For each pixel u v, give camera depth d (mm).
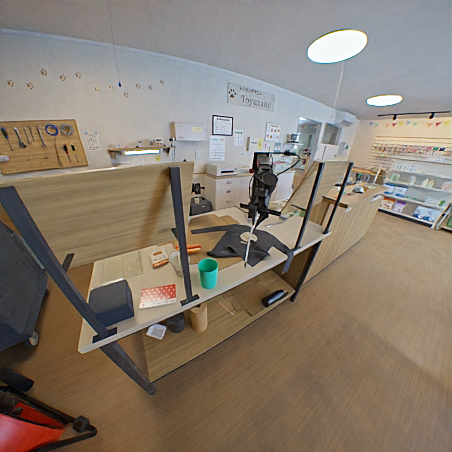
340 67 1699
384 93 2265
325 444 594
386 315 1155
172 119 1986
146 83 1660
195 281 596
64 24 1029
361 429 624
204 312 887
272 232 936
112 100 1578
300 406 724
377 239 2252
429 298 1265
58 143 1483
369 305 1252
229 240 848
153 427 656
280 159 3348
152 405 731
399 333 1018
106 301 422
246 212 1177
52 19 963
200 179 2601
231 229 957
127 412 698
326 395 756
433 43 1067
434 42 1055
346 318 1162
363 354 922
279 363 917
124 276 604
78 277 1539
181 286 573
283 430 648
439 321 1064
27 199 218
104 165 1825
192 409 725
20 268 1014
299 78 2128
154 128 1929
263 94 2446
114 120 1674
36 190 216
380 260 1798
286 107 2813
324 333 1070
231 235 894
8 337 776
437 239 2235
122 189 294
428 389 720
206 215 1145
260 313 1092
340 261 1806
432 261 1742
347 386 782
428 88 1851
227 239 857
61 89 1323
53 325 1073
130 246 431
